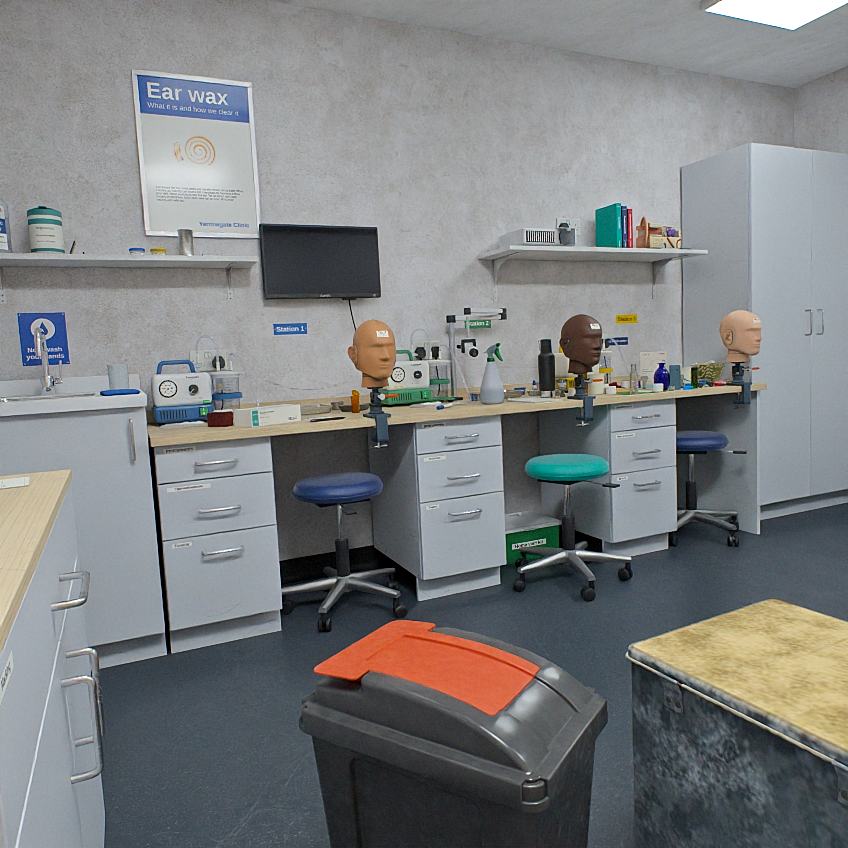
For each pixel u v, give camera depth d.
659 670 1.121
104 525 2.172
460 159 3.250
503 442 3.458
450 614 2.571
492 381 2.832
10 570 0.645
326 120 2.971
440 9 2.980
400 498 2.806
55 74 2.540
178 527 2.266
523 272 3.438
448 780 0.914
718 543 3.300
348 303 3.070
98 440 2.148
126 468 2.187
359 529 3.168
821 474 3.770
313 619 2.588
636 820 1.216
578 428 3.197
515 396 3.173
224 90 2.782
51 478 1.188
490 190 3.328
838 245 3.697
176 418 2.570
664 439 3.121
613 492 3.019
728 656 1.128
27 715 0.594
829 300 3.698
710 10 3.017
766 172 3.436
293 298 2.896
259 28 2.829
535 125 3.407
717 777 1.047
